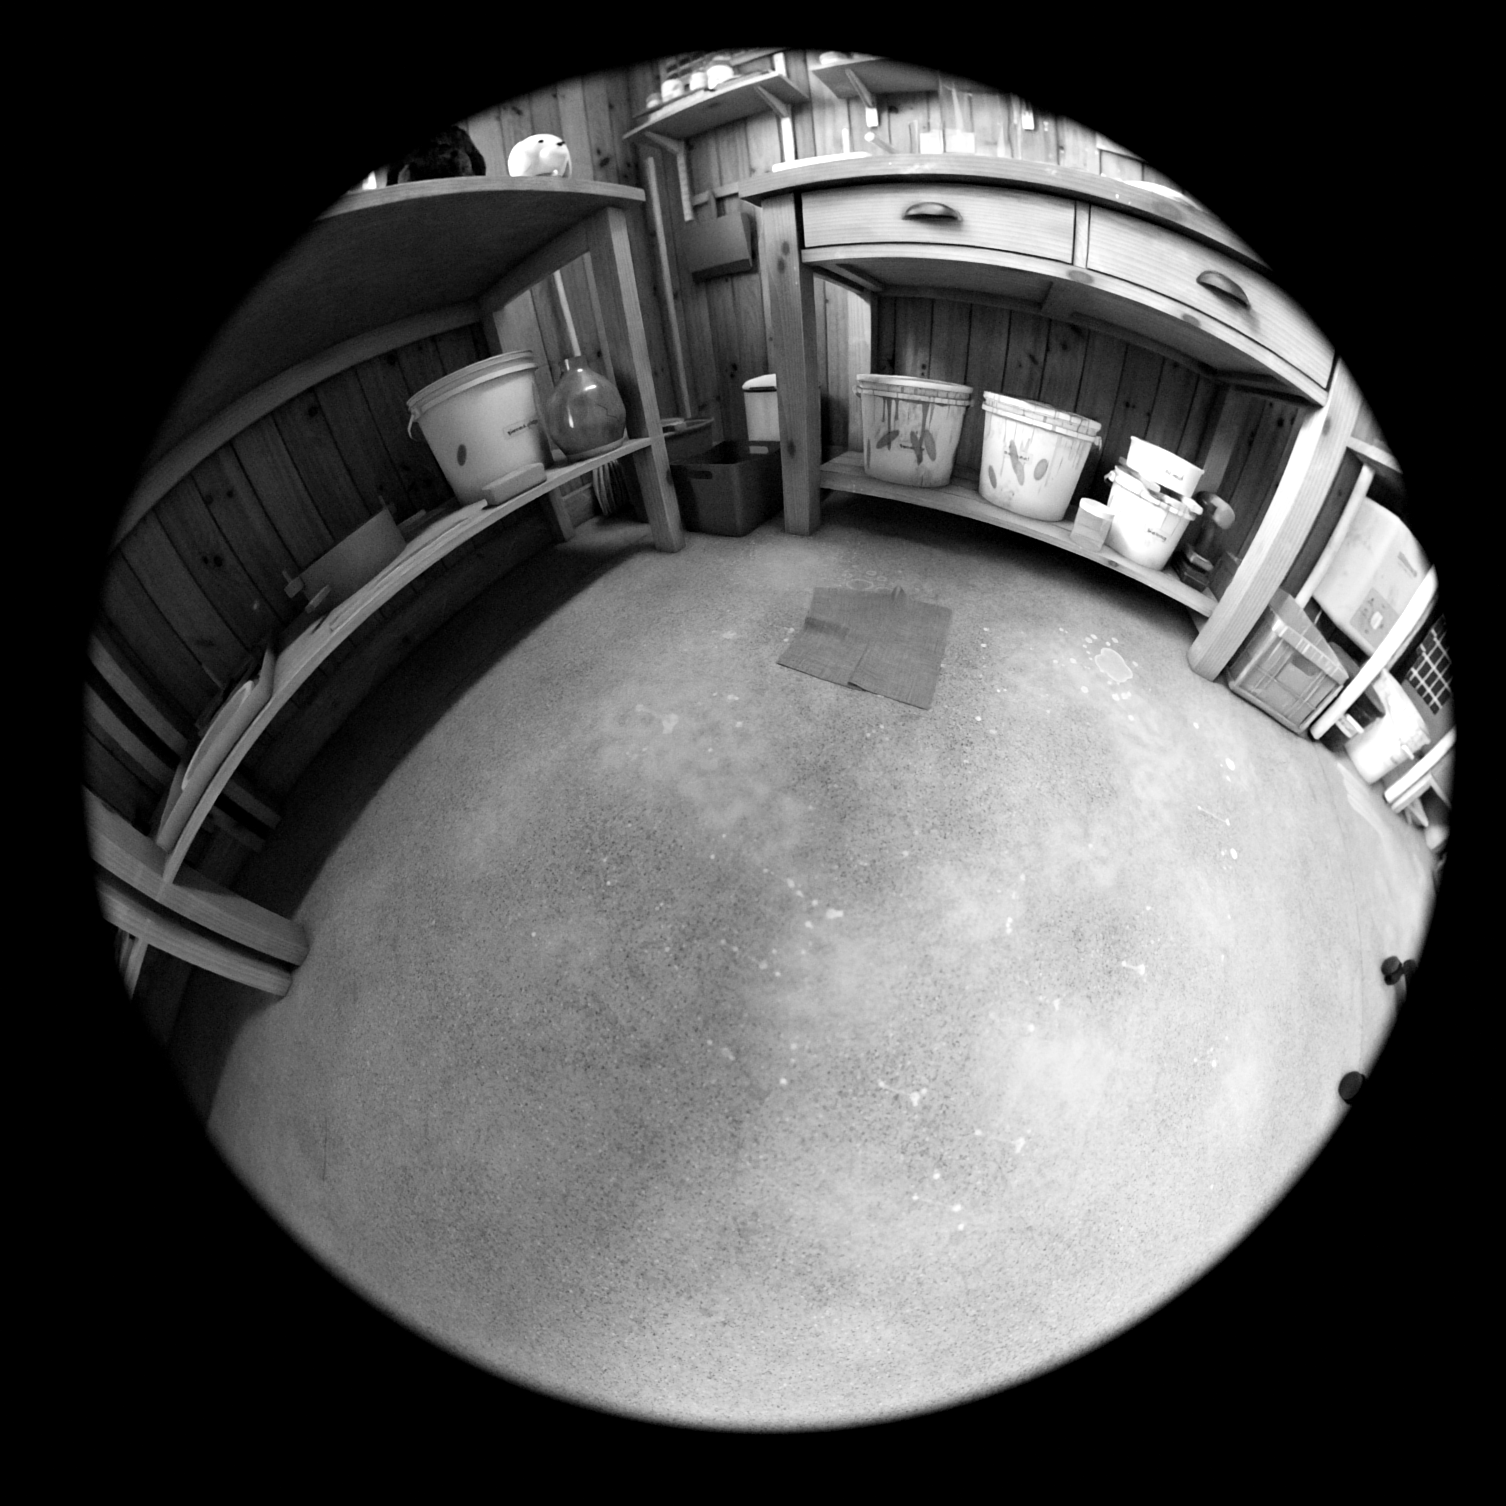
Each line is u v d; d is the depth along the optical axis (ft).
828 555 2.768
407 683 2.382
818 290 2.373
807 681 1.960
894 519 3.187
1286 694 1.333
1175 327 0.744
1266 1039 0.513
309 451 1.149
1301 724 1.305
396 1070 0.837
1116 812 1.357
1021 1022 0.955
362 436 1.473
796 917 1.283
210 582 0.819
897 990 1.096
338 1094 0.669
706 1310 0.398
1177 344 0.960
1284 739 1.384
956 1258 0.463
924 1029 1.004
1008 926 1.166
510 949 1.225
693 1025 1.074
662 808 1.583
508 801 1.648
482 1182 0.626
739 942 1.243
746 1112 0.890
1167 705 1.688
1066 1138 0.654
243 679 1.002
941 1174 0.686
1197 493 1.597
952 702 1.812
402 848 1.500
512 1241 0.485
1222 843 1.135
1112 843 1.277
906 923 1.231
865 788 1.571
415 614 2.591
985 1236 0.496
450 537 1.455
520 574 3.215
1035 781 1.507
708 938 1.256
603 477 3.519
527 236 0.876
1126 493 1.749
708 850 1.460
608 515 3.791
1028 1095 0.793
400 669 2.535
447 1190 0.559
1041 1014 0.955
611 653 2.239
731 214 1.732
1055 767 1.536
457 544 1.477
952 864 1.340
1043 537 2.181
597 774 1.710
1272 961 0.705
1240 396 0.897
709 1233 0.614
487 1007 1.075
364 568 1.345
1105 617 2.222
